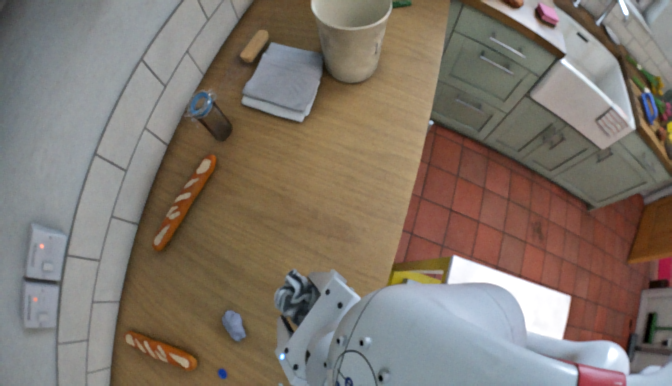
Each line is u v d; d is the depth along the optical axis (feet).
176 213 1.560
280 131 1.767
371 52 1.556
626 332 3.569
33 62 0.447
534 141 3.743
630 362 3.212
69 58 0.681
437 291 0.318
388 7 1.394
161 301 1.492
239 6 1.972
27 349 0.486
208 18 1.674
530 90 2.892
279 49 1.918
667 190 3.286
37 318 0.596
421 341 0.225
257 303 1.500
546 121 3.219
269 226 1.613
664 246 2.697
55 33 0.522
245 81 1.885
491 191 4.670
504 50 2.604
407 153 1.709
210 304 1.496
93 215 1.133
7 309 0.385
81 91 0.845
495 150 4.848
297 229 1.606
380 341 0.257
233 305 1.496
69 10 0.548
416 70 1.874
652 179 2.266
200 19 1.593
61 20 0.526
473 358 0.181
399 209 1.623
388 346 0.247
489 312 0.326
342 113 1.788
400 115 1.778
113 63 1.015
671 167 1.672
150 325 1.445
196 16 1.536
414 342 0.229
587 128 2.642
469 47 2.868
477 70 3.173
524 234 4.437
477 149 4.875
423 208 4.619
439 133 4.963
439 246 4.449
